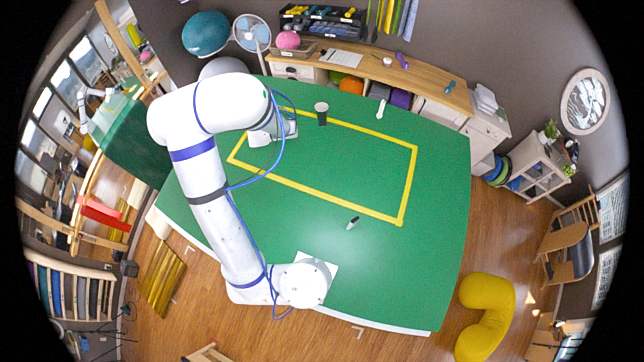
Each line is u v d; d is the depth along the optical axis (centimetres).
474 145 138.6
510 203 159.3
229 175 104.8
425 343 111.2
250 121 35.3
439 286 76.3
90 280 68.3
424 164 104.5
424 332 66.7
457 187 97.8
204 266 146.2
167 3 86.9
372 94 137.0
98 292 72.8
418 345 111.3
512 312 82.8
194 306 128.7
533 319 87.1
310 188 100.4
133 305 116.6
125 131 105.9
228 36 142.0
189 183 35.5
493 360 80.2
